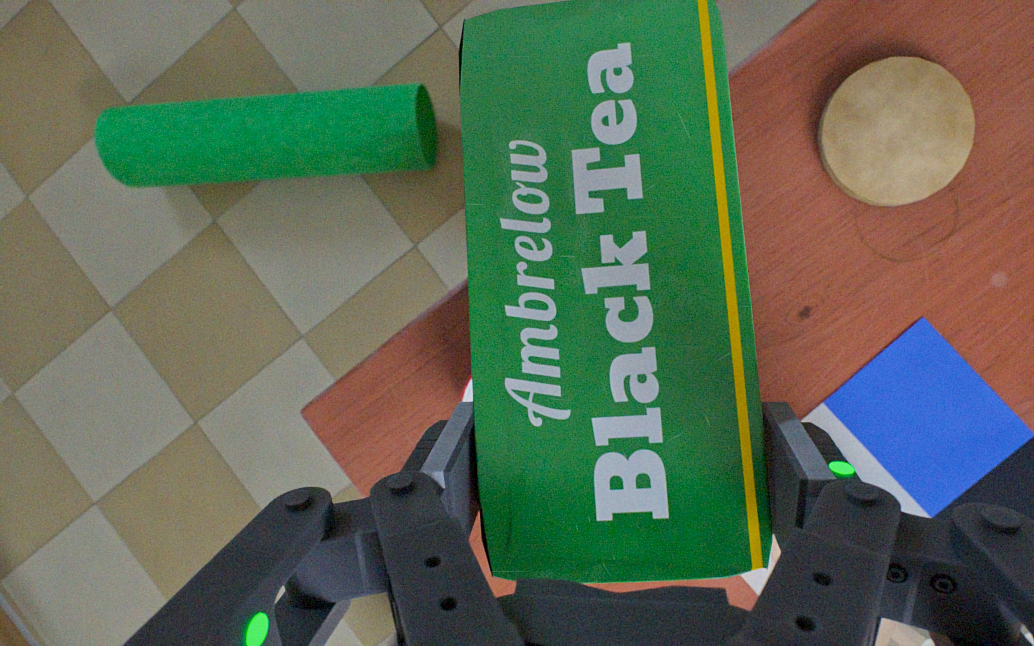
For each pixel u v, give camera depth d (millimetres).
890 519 95
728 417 128
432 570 83
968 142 377
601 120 138
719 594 85
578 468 130
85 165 1251
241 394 1246
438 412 433
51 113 1252
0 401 1303
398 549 88
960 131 377
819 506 99
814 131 395
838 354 402
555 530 129
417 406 434
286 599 114
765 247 403
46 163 1260
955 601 93
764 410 136
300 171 1103
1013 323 390
